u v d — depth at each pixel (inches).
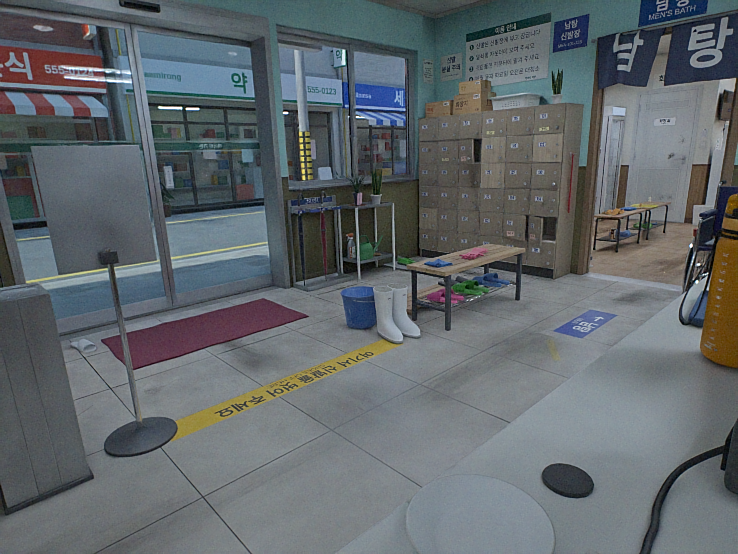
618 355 26.68
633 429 19.60
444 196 202.53
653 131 295.78
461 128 189.40
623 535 14.24
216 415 88.30
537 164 169.00
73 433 68.87
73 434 68.89
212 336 127.99
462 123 188.57
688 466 16.19
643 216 309.83
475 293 136.90
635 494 15.91
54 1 113.26
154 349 120.33
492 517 14.70
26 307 62.32
